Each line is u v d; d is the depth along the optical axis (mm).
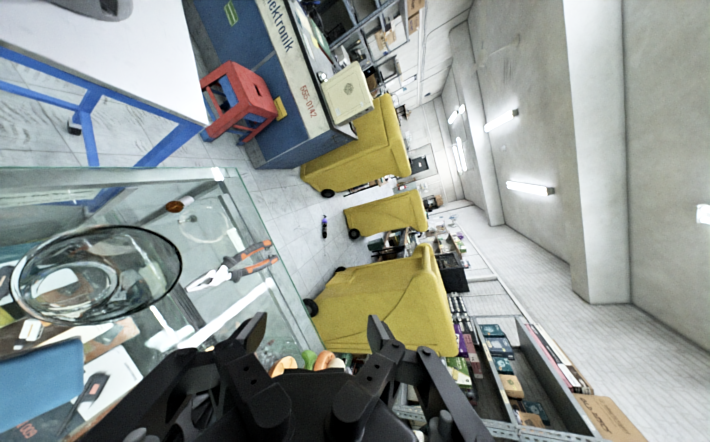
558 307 2052
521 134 2844
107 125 916
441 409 80
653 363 1395
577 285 2078
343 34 2389
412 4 2327
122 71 321
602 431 962
